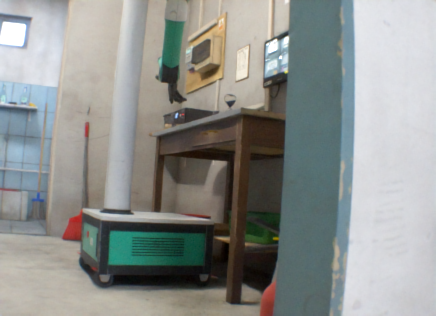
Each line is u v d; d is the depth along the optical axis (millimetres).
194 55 3538
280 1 2537
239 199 1701
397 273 556
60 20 5014
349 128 526
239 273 1689
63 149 3381
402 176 564
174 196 3749
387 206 550
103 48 3540
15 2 4788
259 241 1930
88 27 3492
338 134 526
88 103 3477
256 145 1794
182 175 3664
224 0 3239
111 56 3567
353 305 521
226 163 2985
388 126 556
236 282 1682
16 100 4781
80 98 3451
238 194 1700
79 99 3447
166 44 2200
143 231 1845
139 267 1830
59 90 3402
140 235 1843
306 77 593
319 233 541
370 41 550
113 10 3584
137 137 3636
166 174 3727
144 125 3665
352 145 527
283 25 2492
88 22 3493
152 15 3727
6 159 4714
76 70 3443
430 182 590
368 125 540
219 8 3266
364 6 550
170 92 2694
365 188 534
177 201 3713
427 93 596
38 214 4652
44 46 4930
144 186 3644
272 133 1790
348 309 518
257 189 2604
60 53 5008
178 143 2339
